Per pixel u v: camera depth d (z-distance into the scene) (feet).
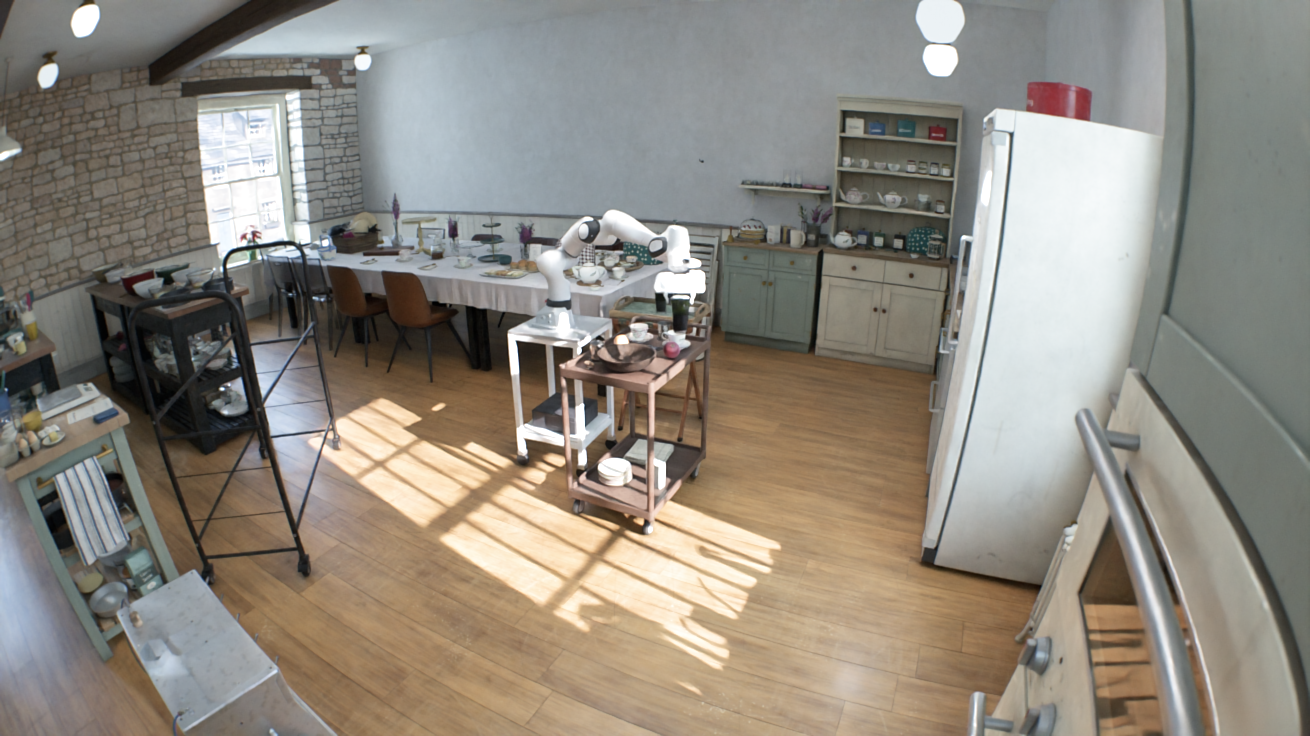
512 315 19.637
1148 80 5.388
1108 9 6.694
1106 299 5.836
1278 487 0.698
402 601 7.287
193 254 17.200
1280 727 0.428
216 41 11.788
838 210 15.992
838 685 6.121
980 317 6.602
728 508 9.526
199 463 10.156
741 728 5.645
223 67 16.570
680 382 14.396
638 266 14.132
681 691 6.136
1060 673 1.692
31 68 8.335
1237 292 0.987
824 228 16.370
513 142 19.803
